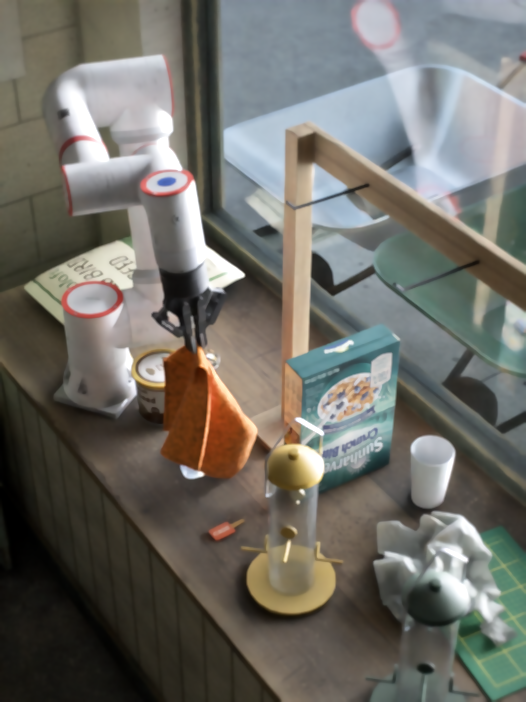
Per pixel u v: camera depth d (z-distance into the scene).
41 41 2.797
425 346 3.523
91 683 2.631
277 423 2.357
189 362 2.046
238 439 2.162
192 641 2.205
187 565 2.104
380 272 2.826
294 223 2.055
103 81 2.208
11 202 2.986
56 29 2.803
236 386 2.468
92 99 2.205
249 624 2.007
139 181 1.901
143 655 2.507
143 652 2.499
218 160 2.813
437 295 2.999
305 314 2.194
